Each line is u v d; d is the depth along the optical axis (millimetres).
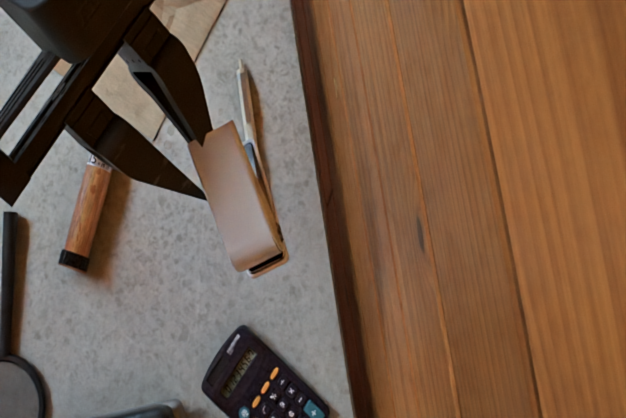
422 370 339
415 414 377
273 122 597
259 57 605
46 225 578
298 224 584
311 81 725
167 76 312
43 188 582
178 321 569
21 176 288
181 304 571
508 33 166
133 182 585
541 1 145
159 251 577
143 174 319
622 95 118
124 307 569
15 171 287
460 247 238
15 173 287
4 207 579
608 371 138
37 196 581
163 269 575
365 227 477
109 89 595
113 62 599
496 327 210
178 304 571
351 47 419
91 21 212
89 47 215
